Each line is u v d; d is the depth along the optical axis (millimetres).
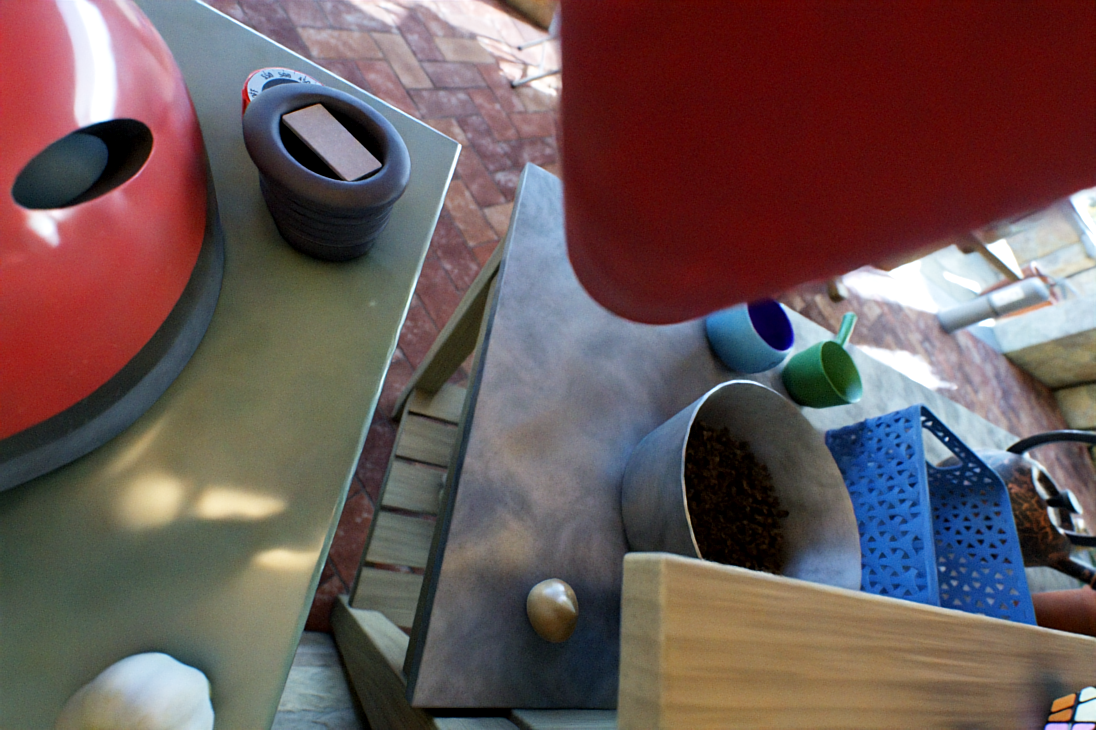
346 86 322
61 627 166
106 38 149
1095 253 4627
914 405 518
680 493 307
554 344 422
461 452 351
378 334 267
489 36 2010
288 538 209
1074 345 4037
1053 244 4932
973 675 186
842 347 585
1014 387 4095
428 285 1386
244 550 200
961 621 196
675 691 115
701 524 393
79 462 184
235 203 253
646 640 125
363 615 697
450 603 297
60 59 134
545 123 1985
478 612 304
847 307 2890
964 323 3590
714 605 132
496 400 370
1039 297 3223
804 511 426
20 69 124
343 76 1514
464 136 1700
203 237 200
